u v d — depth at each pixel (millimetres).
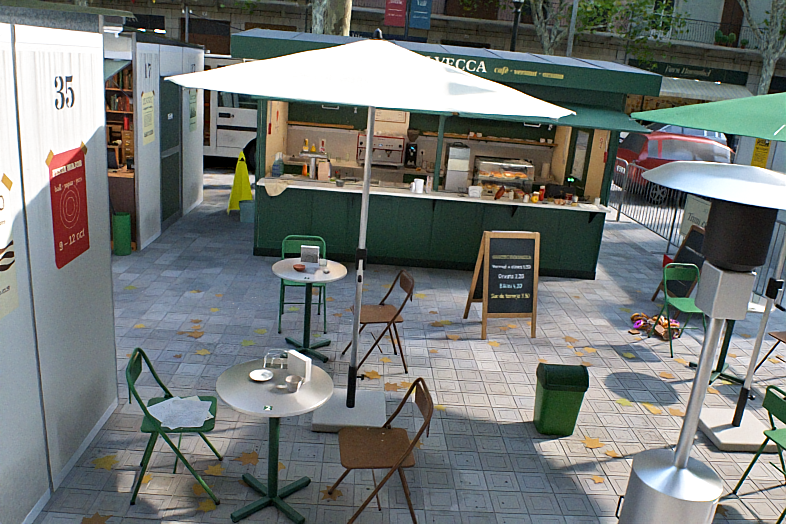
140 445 3864
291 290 6735
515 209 7592
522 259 5963
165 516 3286
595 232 7866
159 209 8191
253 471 3735
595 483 3895
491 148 9997
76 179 3411
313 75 3060
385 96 2781
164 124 8184
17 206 2825
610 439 4406
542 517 3548
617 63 8351
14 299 2853
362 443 3314
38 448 3167
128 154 9734
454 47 8114
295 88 2892
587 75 7003
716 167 2335
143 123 7340
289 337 5483
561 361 5595
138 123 7178
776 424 4783
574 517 3567
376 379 4981
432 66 3394
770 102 3749
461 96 3022
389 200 7656
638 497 2715
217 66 12644
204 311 5980
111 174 7263
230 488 3559
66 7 3090
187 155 9311
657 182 2313
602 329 6419
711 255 2415
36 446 3145
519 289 5974
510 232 5947
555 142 9946
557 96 7363
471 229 7798
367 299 6673
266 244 7761
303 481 3611
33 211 2973
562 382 4280
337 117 9784
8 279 2790
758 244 2326
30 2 2756
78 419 3644
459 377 5135
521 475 3919
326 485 3666
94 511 3263
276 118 8527
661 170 2404
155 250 7648
